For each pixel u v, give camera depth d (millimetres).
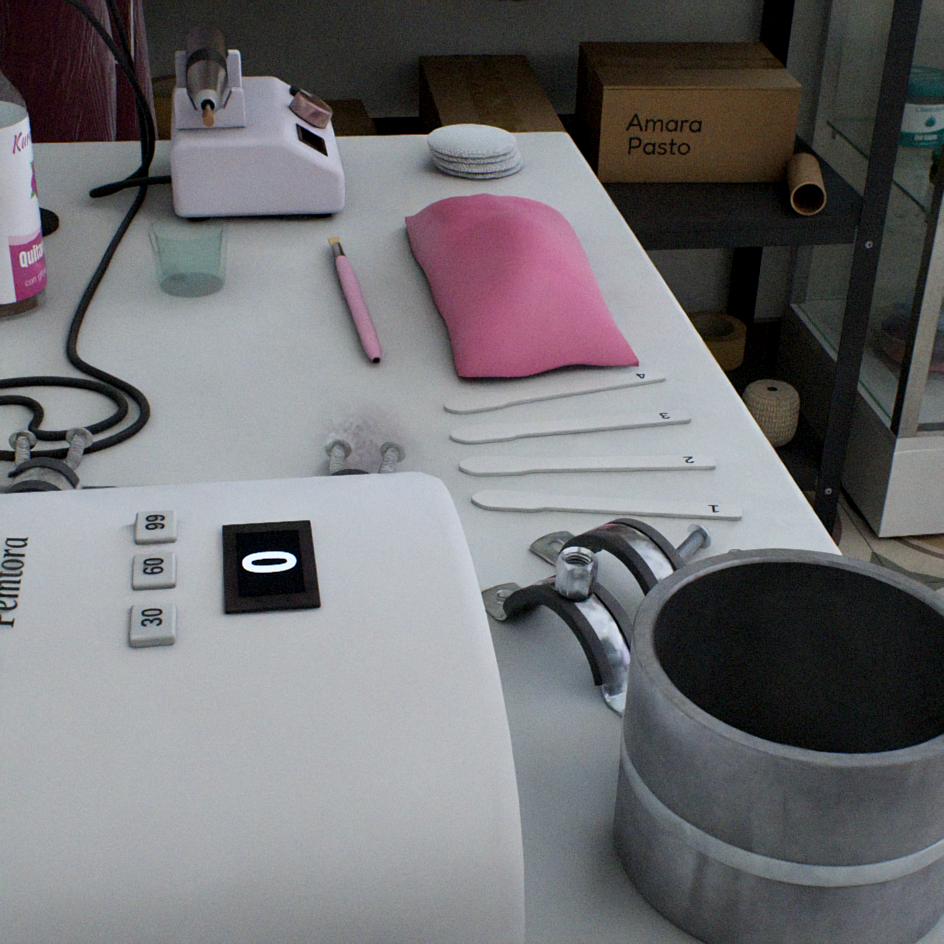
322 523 465
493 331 752
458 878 387
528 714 537
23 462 644
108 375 739
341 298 834
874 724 505
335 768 390
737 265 2309
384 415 721
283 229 917
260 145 899
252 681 404
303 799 386
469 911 389
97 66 1207
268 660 410
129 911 375
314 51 2089
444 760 394
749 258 2306
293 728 396
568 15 2117
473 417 722
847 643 499
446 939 389
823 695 511
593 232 926
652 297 846
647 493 667
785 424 2026
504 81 1961
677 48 2006
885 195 1825
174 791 383
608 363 763
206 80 897
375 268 870
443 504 482
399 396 738
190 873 378
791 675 511
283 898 381
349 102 2002
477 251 800
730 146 1901
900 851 424
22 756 385
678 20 2143
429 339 793
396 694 405
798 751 409
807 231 1836
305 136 926
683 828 436
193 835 379
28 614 420
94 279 836
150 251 883
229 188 908
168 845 378
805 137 2259
